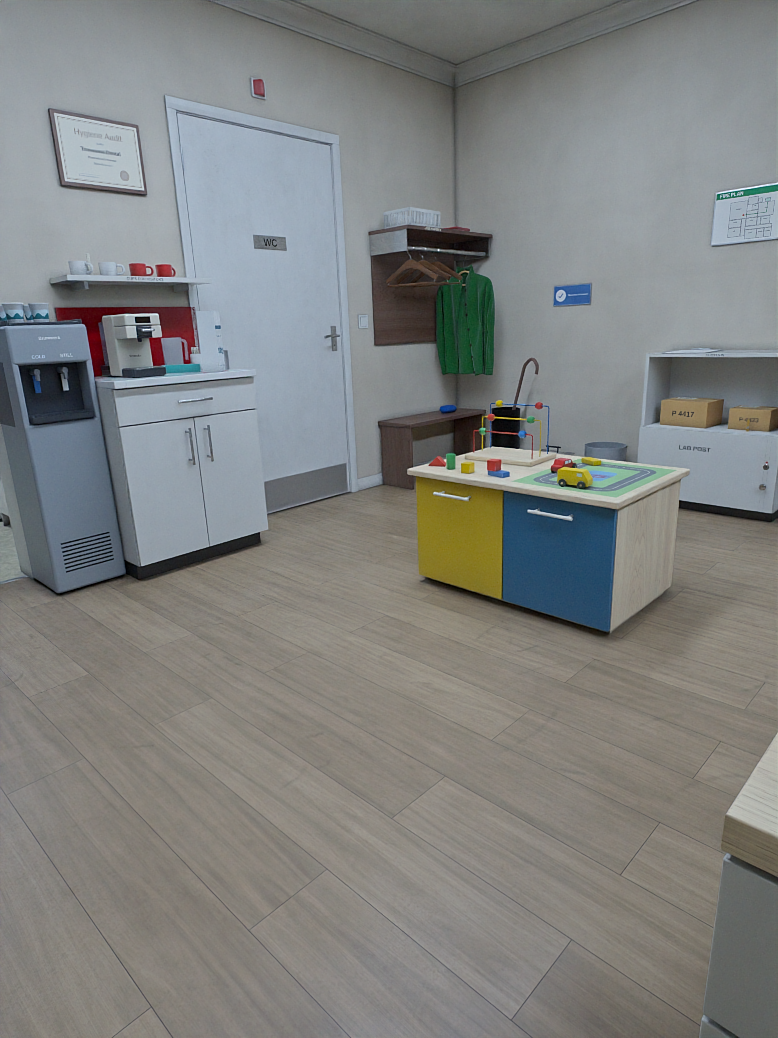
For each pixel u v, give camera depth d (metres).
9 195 2.682
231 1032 1.019
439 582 2.773
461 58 4.168
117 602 2.704
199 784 1.586
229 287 3.471
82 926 1.214
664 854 1.322
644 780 1.535
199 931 1.194
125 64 2.912
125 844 1.407
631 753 1.633
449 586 2.726
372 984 1.084
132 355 2.893
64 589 2.792
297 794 1.537
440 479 2.526
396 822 1.437
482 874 1.292
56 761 1.695
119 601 2.714
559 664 2.070
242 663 2.160
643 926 1.167
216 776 1.612
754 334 3.499
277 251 3.645
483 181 4.421
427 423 4.353
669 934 1.150
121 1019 1.045
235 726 1.814
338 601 2.622
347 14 3.523
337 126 3.786
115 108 2.914
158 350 3.235
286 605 2.604
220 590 2.786
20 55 2.626
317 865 1.331
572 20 3.692
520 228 4.310
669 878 1.265
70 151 2.798
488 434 4.878
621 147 3.752
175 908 1.244
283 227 3.646
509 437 4.489
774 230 3.319
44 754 1.726
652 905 1.208
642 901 1.217
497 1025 1.013
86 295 2.962
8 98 2.622
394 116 4.080
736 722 1.739
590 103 3.816
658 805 1.455
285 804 1.506
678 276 3.698
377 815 1.460
